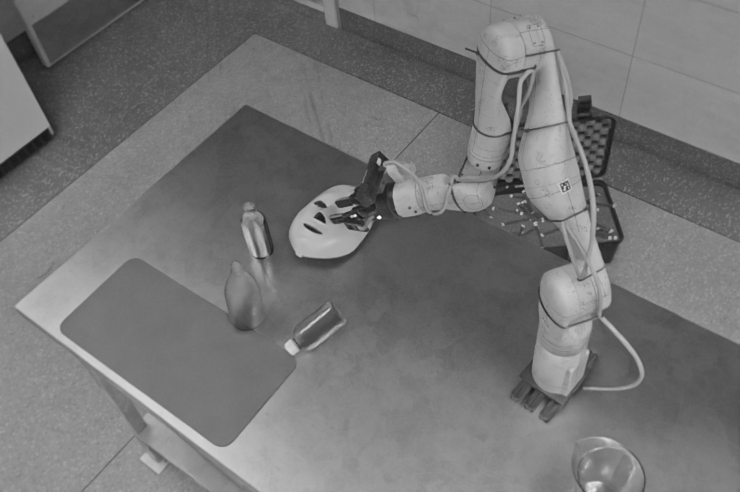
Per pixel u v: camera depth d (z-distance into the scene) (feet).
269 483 4.962
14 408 8.794
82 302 5.928
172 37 12.749
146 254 6.184
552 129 4.186
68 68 12.466
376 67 11.895
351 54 12.129
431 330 5.556
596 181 9.540
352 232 5.978
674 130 9.902
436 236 6.068
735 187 9.903
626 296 5.602
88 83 12.197
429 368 5.372
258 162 6.708
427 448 5.022
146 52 12.561
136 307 5.861
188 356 5.565
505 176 9.482
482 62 4.219
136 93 11.961
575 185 4.239
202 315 5.770
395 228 6.148
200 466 7.435
